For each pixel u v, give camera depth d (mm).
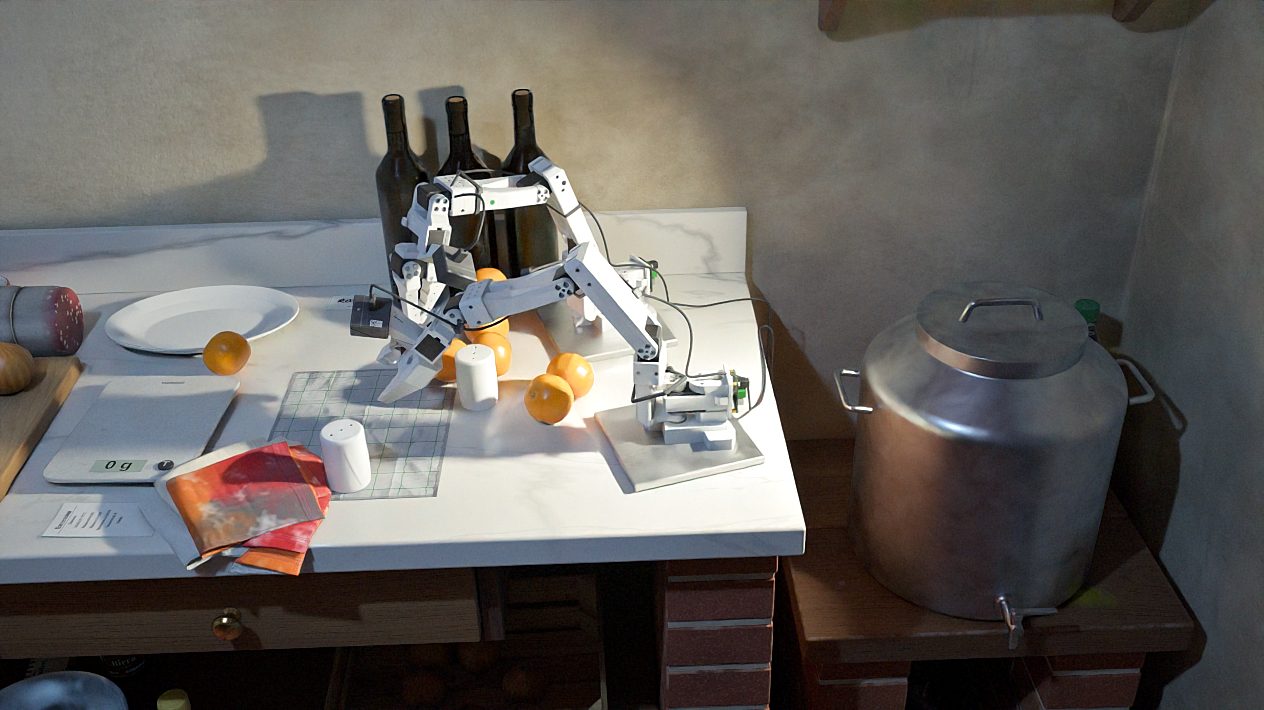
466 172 1456
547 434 1431
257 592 1363
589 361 1567
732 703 1478
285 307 1679
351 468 1321
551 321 1645
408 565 1282
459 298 1351
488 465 1380
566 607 1945
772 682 2204
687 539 1275
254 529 1264
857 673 1665
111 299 1751
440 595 1374
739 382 1363
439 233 1398
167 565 1271
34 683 1772
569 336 1609
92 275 1751
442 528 1284
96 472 1354
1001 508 1483
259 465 1345
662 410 1392
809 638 1577
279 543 1256
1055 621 1593
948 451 1467
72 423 1473
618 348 1579
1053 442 1436
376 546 1267
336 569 1281
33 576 1274
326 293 1753
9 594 1353
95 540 1279
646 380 1343
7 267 1740
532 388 1428
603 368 1558
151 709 1862
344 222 1726
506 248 1748
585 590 1911
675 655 1433
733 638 1421
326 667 1931
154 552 1263
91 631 1386
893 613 1612
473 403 1470
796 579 1674
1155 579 1659
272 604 1373
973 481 1472
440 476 1364
